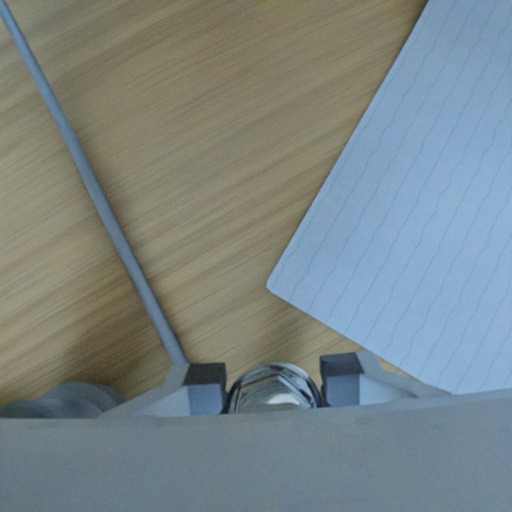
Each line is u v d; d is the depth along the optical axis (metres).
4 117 0.188
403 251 0.172
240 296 0.172
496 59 0.177
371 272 0.171
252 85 0.185
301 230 0.174
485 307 0.167
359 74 0.185
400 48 0.186
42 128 0.186
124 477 0.070
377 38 0.187
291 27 0.189
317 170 0.178
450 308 0.167
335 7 0.190
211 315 0.171
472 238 0.171
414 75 0.183
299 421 0.083
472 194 0.174
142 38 0.191
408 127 0.180
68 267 0.176
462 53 0.180
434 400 0.086
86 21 0.194
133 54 0.190
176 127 0.183
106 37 0.192
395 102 0.181
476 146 0.176
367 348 0.166
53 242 0.178
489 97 0.177
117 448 0.078
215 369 0.131
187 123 0.184
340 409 0.087
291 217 0.176
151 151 0.182
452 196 0.174
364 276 0.171
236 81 0.186
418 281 0.170
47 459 0.075
